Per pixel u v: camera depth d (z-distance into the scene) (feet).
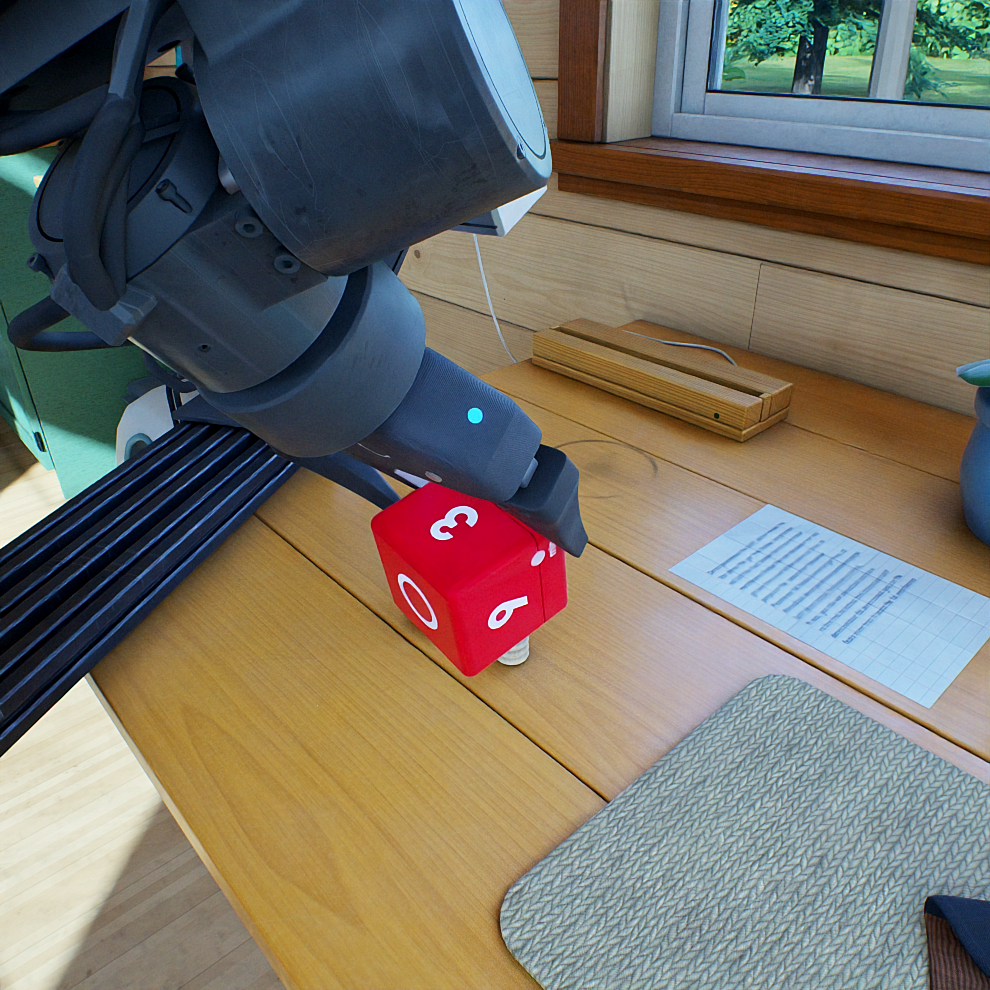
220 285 0.578
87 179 0.466
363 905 1.131
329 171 0.491
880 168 2.530
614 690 1.485
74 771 4.421
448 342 4.382
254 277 0.580
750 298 2.901
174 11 0.533
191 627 1.668
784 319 2.830
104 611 1.566
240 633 1.648
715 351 2.972
